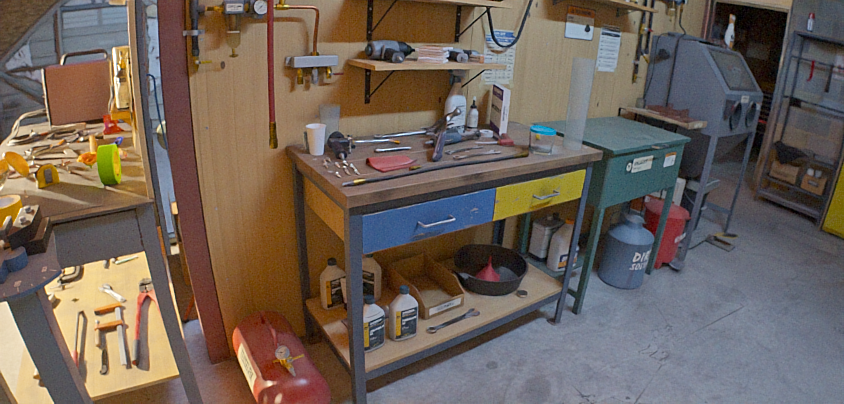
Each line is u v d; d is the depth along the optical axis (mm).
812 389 1718
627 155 2041
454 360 1933
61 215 964
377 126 1834
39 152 1366
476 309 1933
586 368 1916
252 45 1423
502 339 2087
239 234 1637
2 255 709
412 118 1921
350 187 1280
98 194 1100
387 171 1423
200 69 1348
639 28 2659
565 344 2070
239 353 1572
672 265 2762
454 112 1759
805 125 3964
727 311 2352
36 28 3694
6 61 3608
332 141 1564
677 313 2331
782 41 6498
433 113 1975
